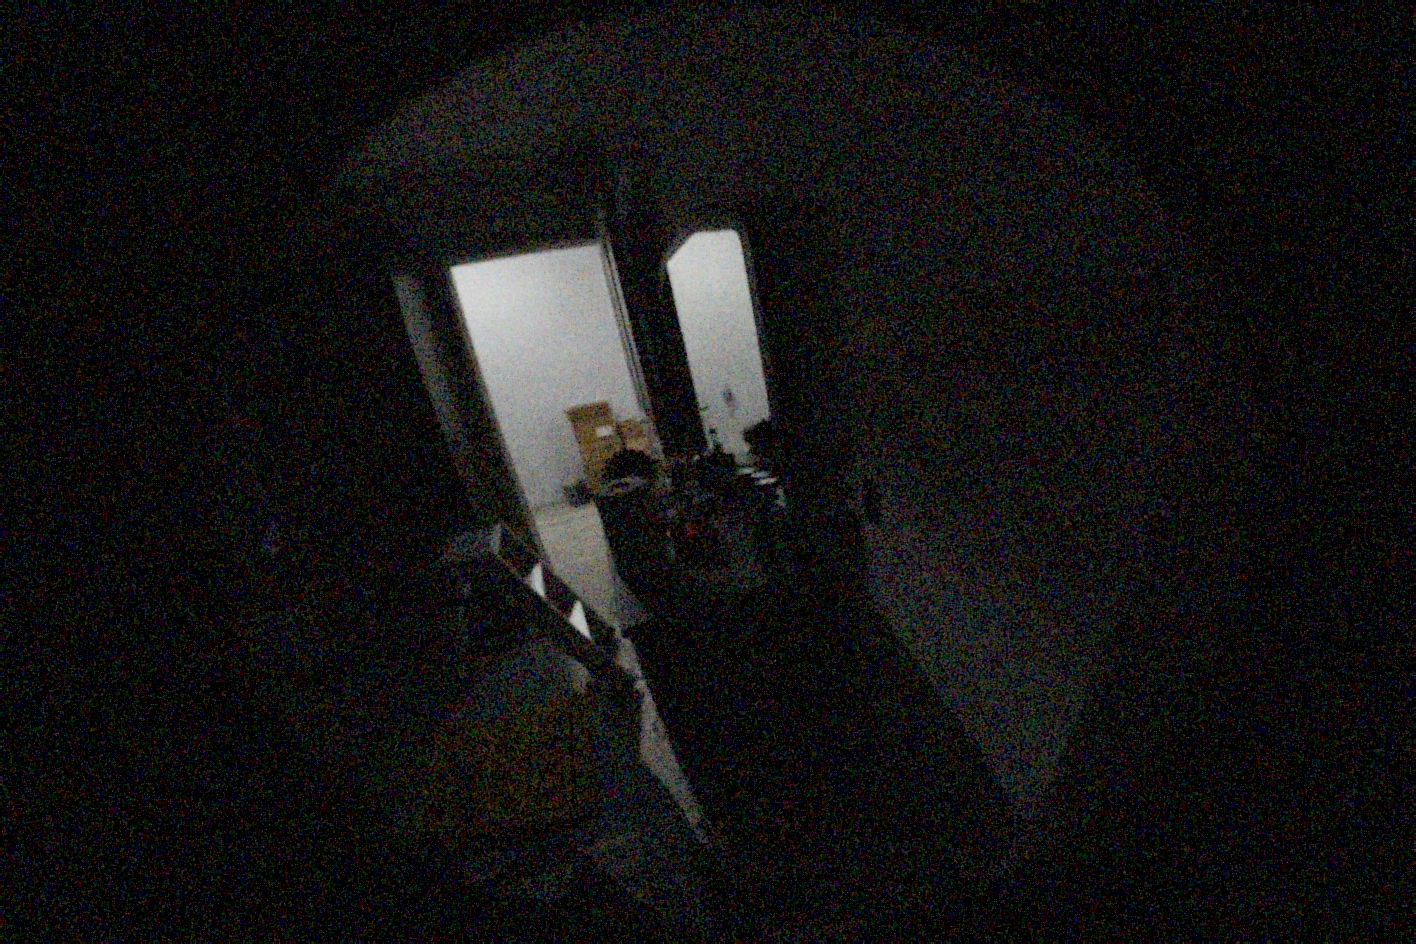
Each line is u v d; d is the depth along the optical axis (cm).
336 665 200.0
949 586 64.7
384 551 246.9
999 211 39.9
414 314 187.0
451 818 38.9
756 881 8.9
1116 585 39.5
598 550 307.9
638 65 126.1
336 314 173.0
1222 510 19.0
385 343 221.0
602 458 396.7
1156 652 22.5
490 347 375.6
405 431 195.1
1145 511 24.2
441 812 39.1
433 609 134.0
